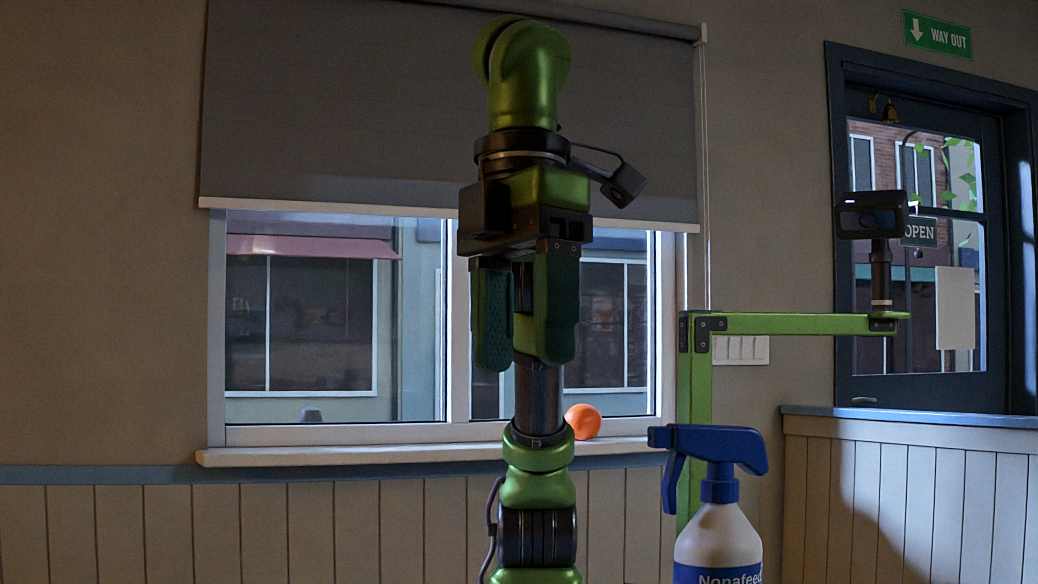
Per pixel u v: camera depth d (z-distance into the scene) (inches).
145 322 95.54
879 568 106.93
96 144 94.19
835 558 113.46
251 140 99.36
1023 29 146.04
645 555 115.09
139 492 94.37
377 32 104.91
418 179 105.86
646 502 115.34
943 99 142.82
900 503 104.77
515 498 45.61
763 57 124.56
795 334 52.70
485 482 107.98
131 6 95.72
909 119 141.62
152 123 96.35
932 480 100.79
